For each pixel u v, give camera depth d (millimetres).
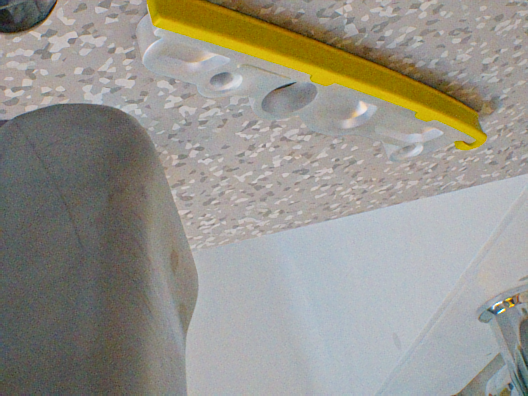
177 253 61
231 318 892
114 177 55
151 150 58
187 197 269
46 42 190
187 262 64
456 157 301
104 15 188
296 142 260
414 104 240
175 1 186
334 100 235
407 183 307
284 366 876
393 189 308
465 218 529
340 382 855
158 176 59
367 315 737
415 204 591
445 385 828
